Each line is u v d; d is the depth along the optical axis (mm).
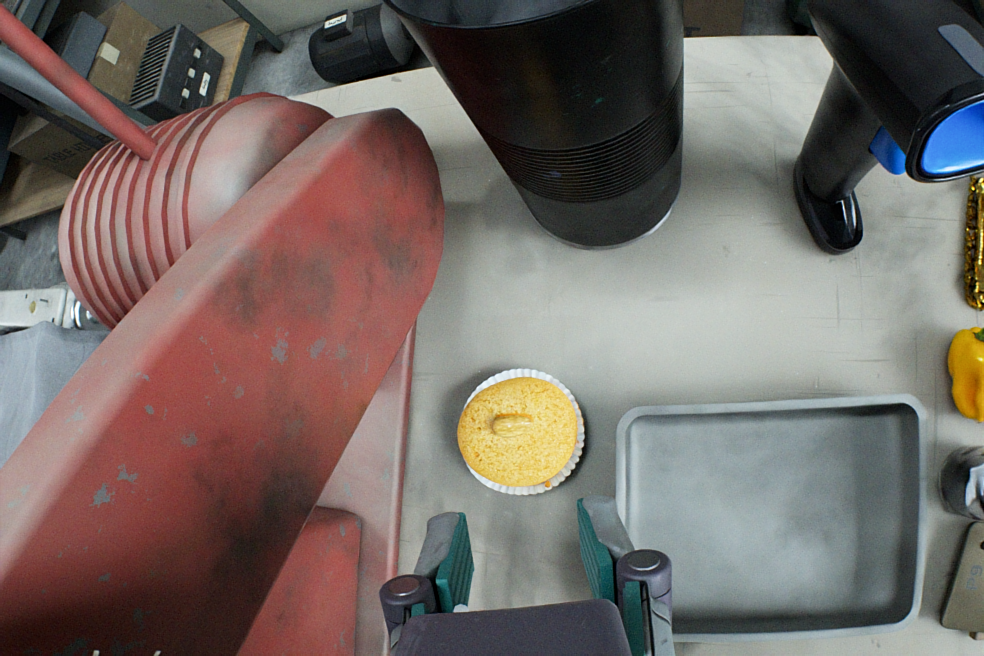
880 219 256
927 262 242
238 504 153
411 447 337
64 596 95
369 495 329
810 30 950
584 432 301
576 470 299
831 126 197
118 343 131
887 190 256
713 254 290
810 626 218
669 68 171
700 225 295
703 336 286
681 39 170
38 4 759
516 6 231
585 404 303
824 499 244
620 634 62
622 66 153
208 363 143
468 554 177
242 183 220
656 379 291
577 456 286
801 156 248
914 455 213
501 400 303
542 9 237
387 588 138
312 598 271
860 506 235
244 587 153
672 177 260
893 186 255
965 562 198
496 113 183
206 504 141
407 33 1218
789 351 267
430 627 69
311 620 269
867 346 251
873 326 251
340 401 207
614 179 224
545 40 136
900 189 253
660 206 277
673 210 302
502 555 305
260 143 226
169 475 129
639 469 283
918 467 208
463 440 306
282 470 174
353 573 311
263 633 231
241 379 156
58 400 118
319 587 277
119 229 242
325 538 285
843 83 170
